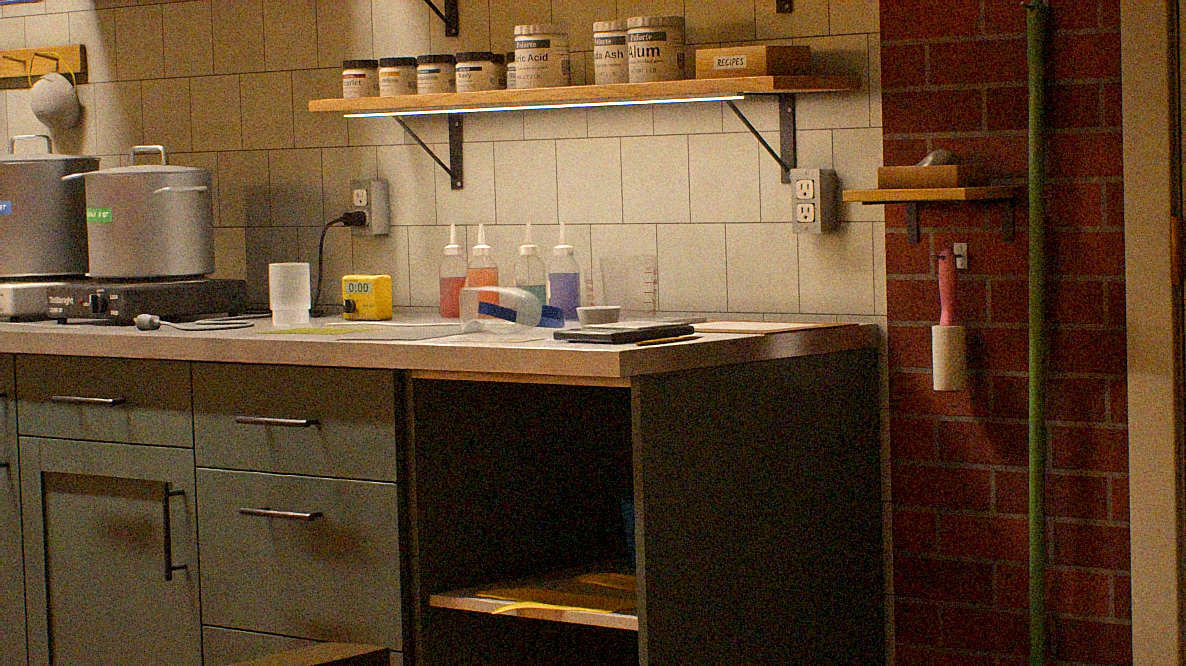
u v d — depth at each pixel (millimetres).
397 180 5196
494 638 4515
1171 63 4090
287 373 4529
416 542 4386
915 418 4444
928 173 4259
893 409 4471
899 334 4454
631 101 4515
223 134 5516
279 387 4544
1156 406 4132
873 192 4284
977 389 4361
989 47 4304
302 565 4536
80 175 5297
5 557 5076
